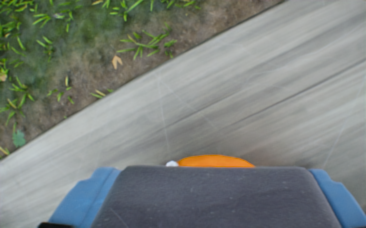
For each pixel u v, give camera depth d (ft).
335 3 0.416
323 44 0.433
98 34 3.099
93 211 0.307
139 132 0.527
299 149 0.472
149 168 0.175
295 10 0.433
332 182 0.346
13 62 3.419
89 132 0.550
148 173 0.169
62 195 0.593
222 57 0.472
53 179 0.591
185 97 0.497
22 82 3.437
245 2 2.723
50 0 3.091
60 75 3.291
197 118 0.500
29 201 0.620
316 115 0.456
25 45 3.334
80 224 0.285
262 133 0.480
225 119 0.490
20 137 3.581
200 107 0.495
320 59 0.439
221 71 0.477
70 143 0.564
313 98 0.452
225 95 0.482
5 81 3.500
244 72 0.469
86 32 3.126
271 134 0.477
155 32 2.962
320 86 0.446
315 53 0.439
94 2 3.045
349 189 0.464
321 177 0.358
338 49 0.429
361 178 0.456
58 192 0.594
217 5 2.784
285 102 0.463
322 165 0.467
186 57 0.485
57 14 3.158
